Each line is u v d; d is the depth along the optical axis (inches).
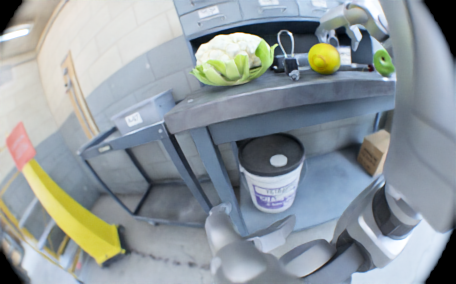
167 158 41.92
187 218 32.15
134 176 48.81
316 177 30.48
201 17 13.22
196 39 15.89
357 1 2.76
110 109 33.55
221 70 9.15
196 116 8.78
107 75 27.83
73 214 18.80
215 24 13.82
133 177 49.25
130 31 21.94
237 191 44.74
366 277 7.84
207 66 9.27
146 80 29.22
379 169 20.05
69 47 20.02
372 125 30.12
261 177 20.53
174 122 9.08
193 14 12.98
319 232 24.05
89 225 22.33
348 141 34.51
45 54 17.06
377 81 5.73
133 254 28.68
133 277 21.39
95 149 19.30
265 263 2.96
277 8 10.90
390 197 2.71
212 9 12.52
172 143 16.68
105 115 34.73
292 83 7.60
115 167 47.37
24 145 8.77
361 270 2.75
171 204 37.58
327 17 6.45
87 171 53.14
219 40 8.20
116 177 51.06
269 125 10.89
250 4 11.84
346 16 4.72
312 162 35.28
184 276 22.83
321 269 3.93
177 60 26.73
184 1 11.74
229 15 13.00
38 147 25.72
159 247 31.13
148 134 16.18
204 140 11.55
